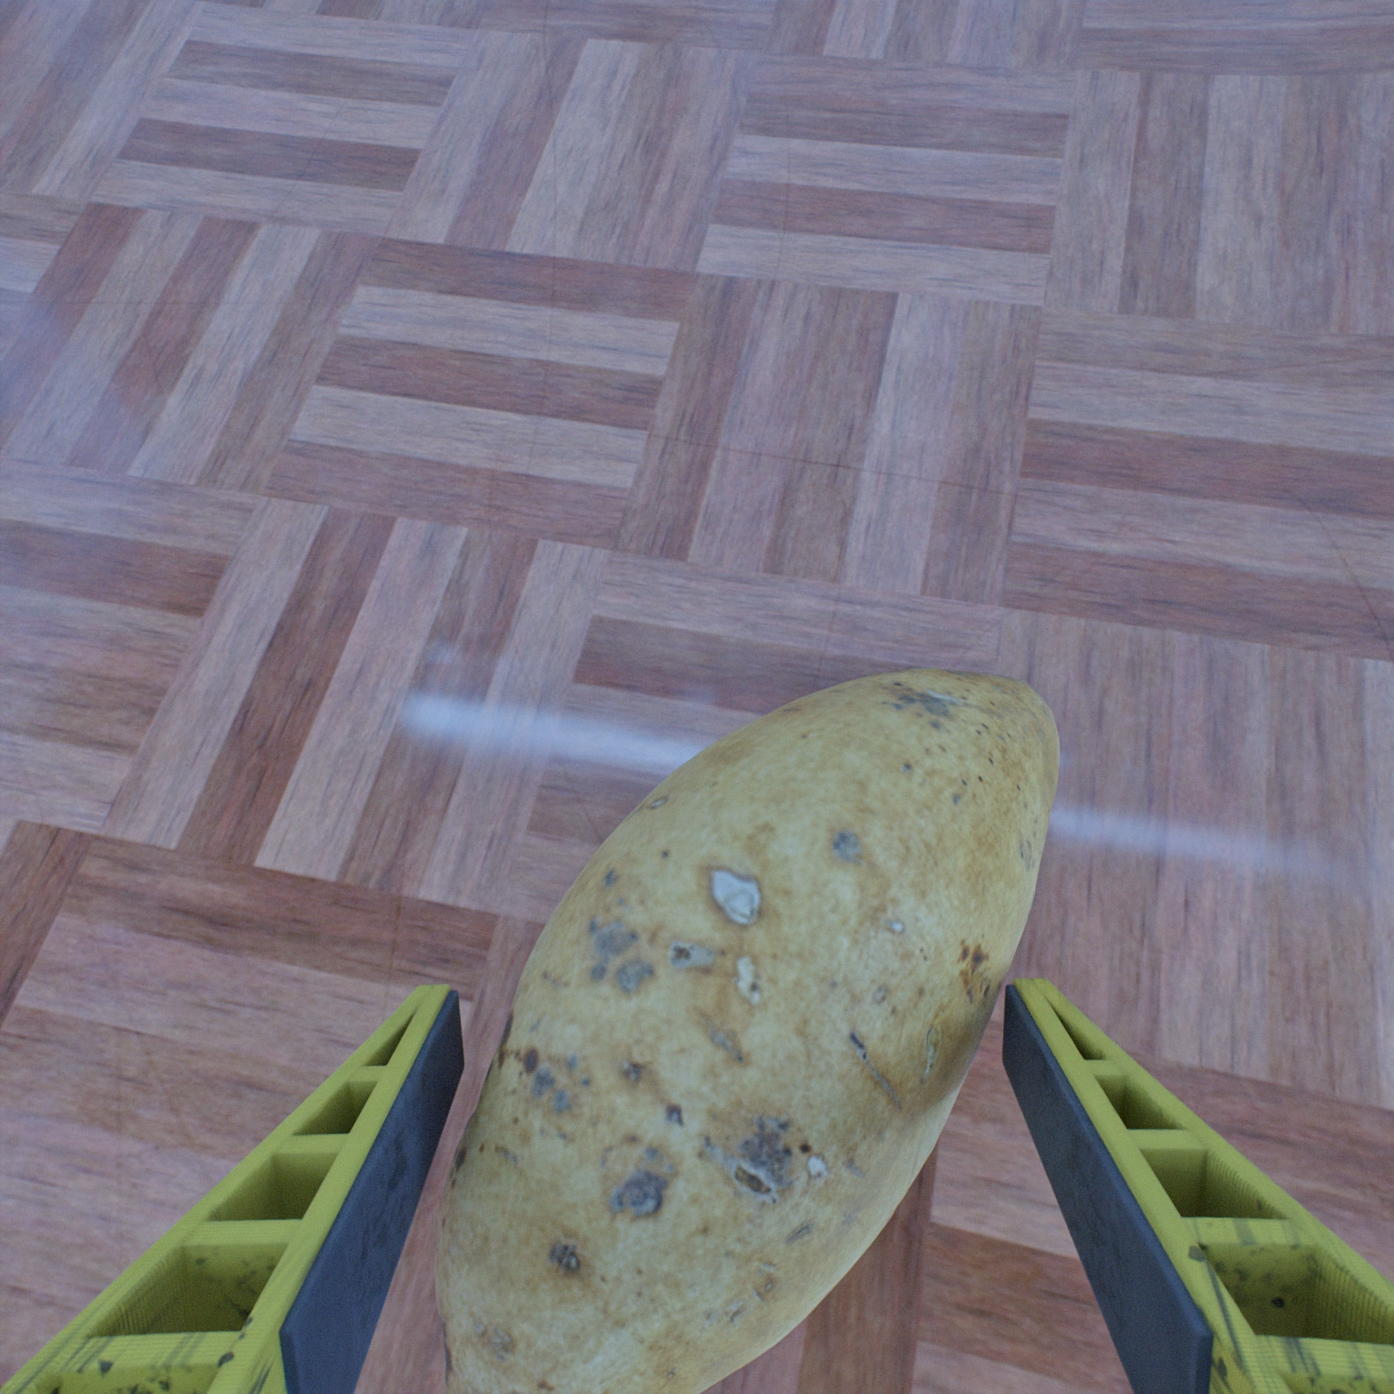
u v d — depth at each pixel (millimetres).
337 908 174
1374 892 163
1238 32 245
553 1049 119
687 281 227
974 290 220
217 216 246
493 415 216
